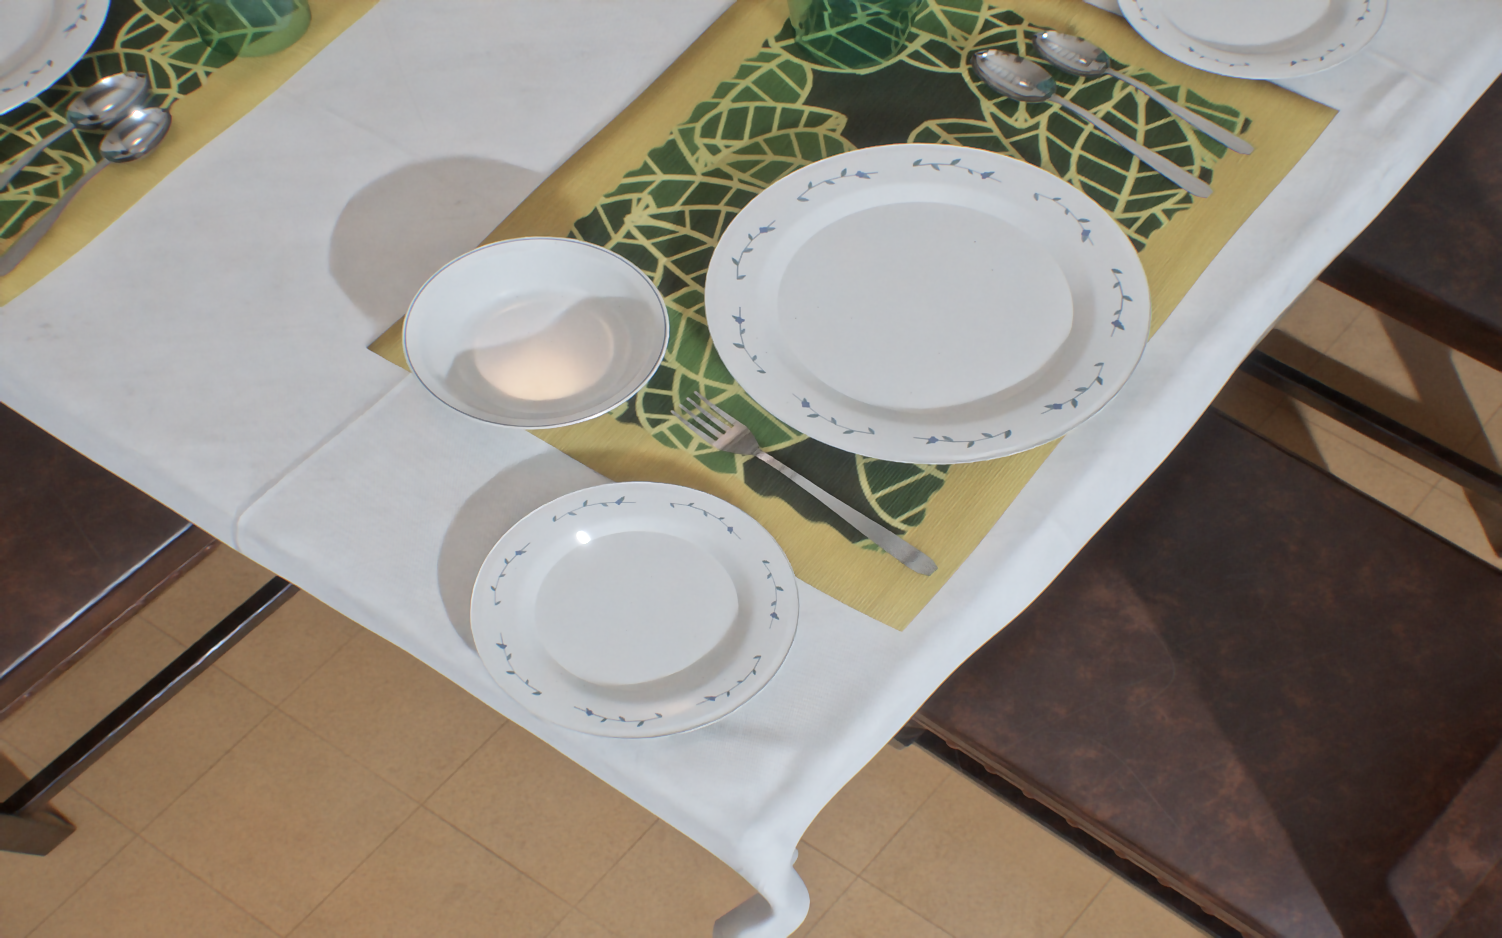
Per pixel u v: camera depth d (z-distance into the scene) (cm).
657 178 92.0
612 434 85.2
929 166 90.5
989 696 110.0
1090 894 146.7
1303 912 104.1
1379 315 172.2
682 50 96.1
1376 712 108.9
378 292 89.0
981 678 110.6
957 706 110.0
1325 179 92.5
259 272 89.5
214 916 145.4
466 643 80.6
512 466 84.7
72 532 114.0
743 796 77.1
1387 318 172.1
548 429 85.3
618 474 84.3
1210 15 96.8
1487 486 150.3
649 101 94.2
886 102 94.3
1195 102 94.5
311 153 92.8
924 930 145.3
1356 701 109.2
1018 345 87.1
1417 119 94.4
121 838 148.2
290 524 83.2
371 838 148.4
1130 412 86.2
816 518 83.3
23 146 92.6
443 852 147.9
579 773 151.0
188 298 88.8
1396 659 110.5
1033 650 111.1
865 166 90.4
